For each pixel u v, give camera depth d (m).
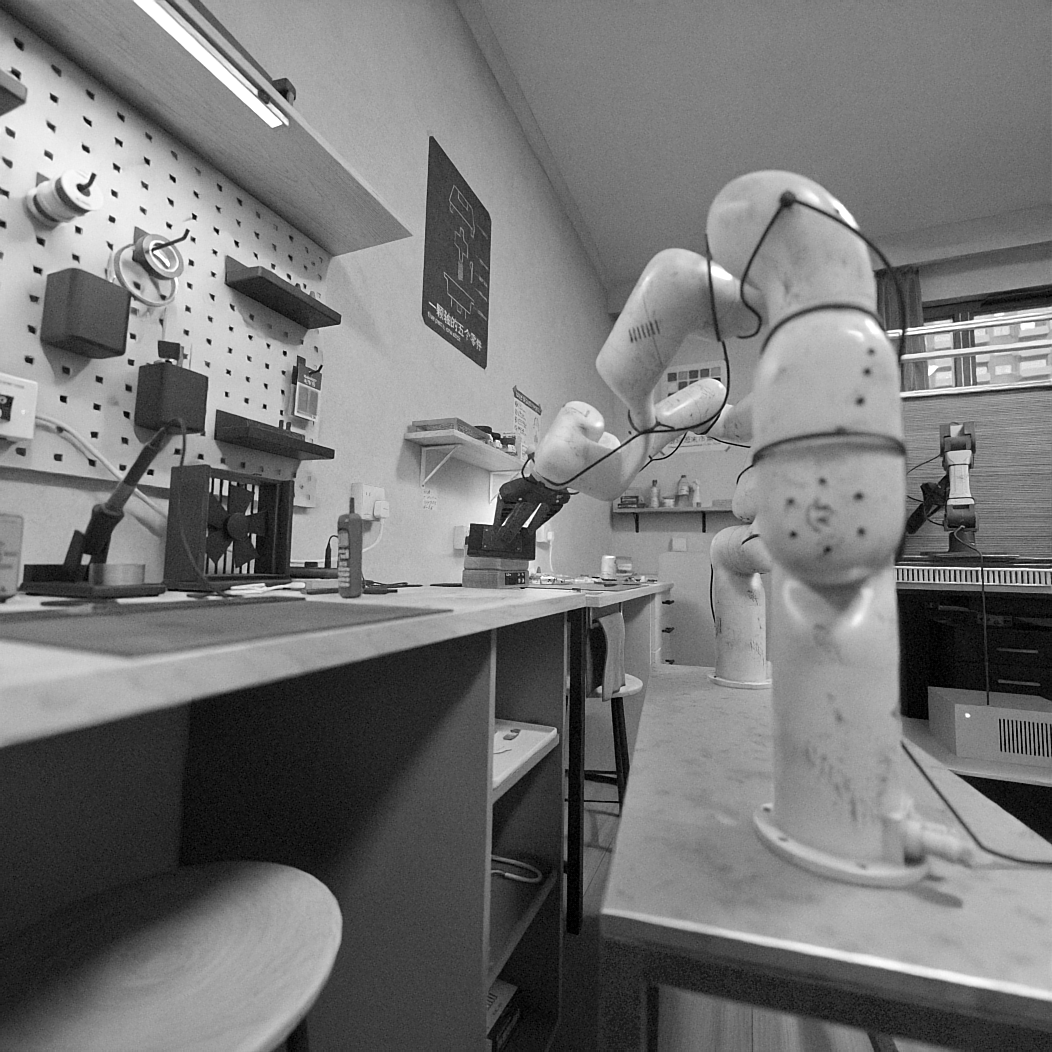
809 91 2.113
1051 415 2.045
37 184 0.694
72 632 0.330
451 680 0.700
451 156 1.719
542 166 2.475
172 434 0.857
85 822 0.758
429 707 0.710
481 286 1.901
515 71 2.053
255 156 0.922
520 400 2.213
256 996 0.440
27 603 0.543
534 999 0.918
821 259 0.448
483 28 1.874
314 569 0.953
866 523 0.358
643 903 0.363
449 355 1.695
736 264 0.512
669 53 1.968
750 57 1.977
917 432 2.204
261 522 0.888
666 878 0.393
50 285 0.689
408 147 1.501
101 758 0.777
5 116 0.668
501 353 2.052
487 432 1.667
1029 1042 0.294
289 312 1.047
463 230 1.785
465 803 0.678
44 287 0.703
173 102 0.816
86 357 0.747
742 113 2.222
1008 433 2.091
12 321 0.672
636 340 0.632
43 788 0.714
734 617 1.041
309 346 1.127
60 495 0.735
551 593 0.920
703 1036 0.923
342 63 1.258
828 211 0.446
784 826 0.442
